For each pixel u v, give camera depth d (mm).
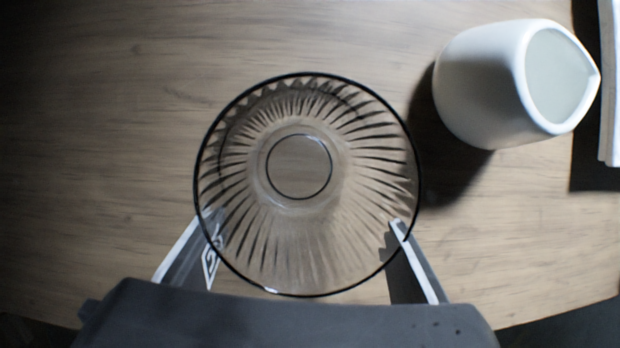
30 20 151
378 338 56
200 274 98
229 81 175
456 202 201
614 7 153
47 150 166
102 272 182
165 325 53
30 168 166
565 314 1195
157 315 55
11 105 157
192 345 51
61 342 938
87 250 178
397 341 56
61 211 173
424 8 180
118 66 165
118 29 161
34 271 175
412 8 179
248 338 54
